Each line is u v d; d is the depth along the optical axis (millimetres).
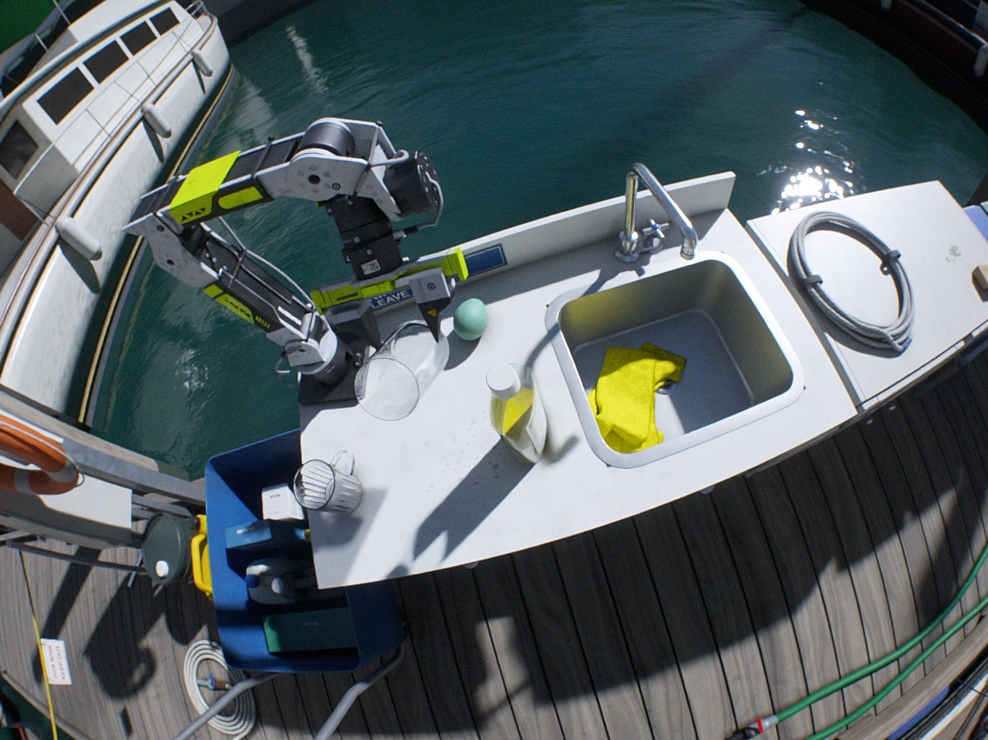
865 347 621
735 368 746
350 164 318
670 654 1083
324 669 788
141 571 1386
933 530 942
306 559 1173
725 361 757
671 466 556
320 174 323
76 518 945
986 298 555
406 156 341
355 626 822
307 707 1186
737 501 1255
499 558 1354
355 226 389
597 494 563
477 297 753
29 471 698
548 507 570
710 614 1111
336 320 458
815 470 1220
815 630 968
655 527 1290
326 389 718
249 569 1012
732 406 717
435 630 1277
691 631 1102
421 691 1177
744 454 537
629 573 1241
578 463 589
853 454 1195
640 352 784
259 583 956
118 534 1127
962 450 1012
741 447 542
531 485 589
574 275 731
